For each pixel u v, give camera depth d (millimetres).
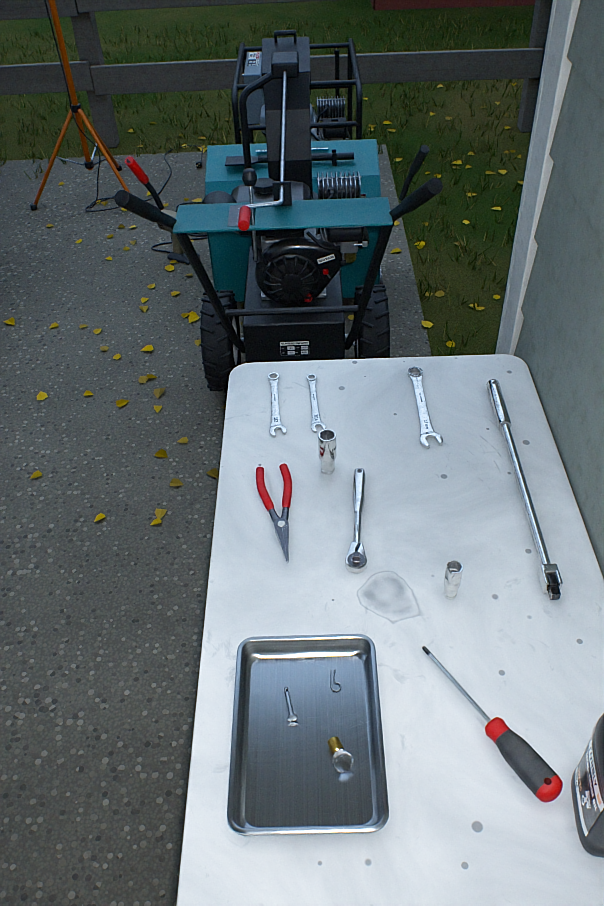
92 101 3950
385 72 3844
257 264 2091
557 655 981
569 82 1154
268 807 853
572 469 1205
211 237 2698
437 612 1035
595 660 974
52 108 4528
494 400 1321
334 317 2230
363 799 855
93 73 3830
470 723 919
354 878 799
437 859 809
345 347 2374
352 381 1403
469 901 779
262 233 2095
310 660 986
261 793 864
